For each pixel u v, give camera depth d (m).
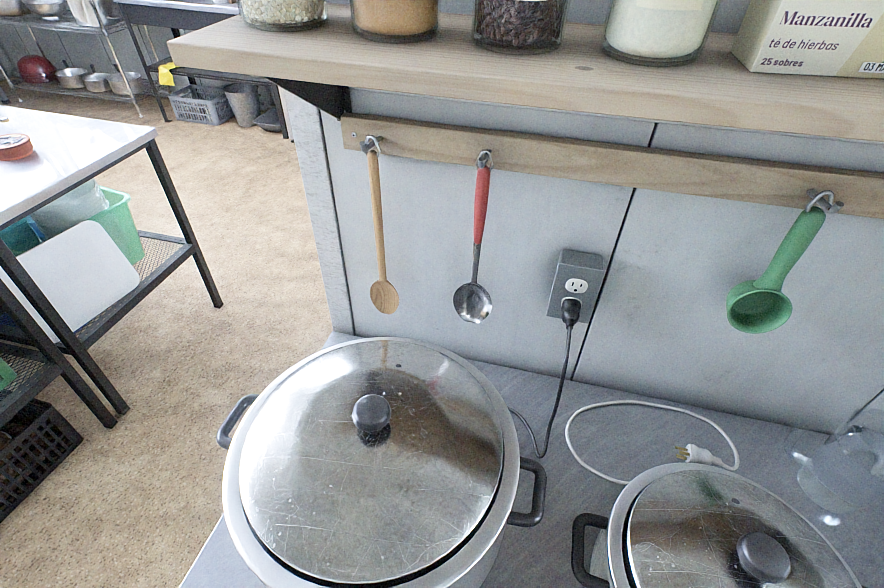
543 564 0.679
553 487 0.764
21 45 4.462
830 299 0.693
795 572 0.485
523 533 0.710
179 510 1.584
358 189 0.772
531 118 0.628
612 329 0.834
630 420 0.861
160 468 1.693
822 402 0.824
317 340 2.163
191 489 1.637
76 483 1.649
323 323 2.245
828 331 0.729
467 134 0.637
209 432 1.802
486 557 0.524
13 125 1.720
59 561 1.468
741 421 0.865
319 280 2.480
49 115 1.796
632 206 0.674
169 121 3.961
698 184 0.605
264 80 3.524
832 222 0.621
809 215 0.557
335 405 0.574
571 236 0.731
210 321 2.241
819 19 0.377
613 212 0.687
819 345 0.750
